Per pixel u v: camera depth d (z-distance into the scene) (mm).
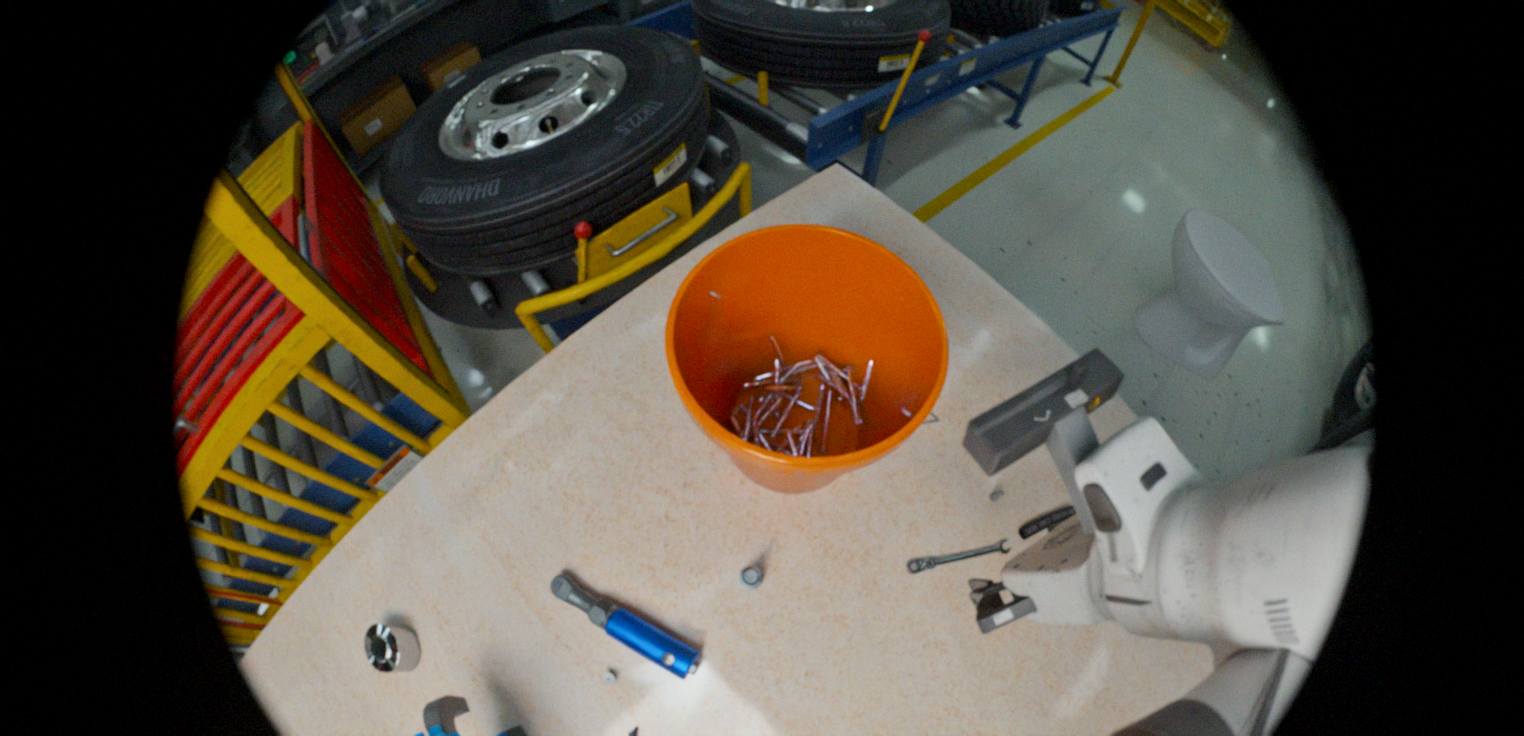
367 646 477
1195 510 175
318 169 874
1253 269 1303
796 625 590
